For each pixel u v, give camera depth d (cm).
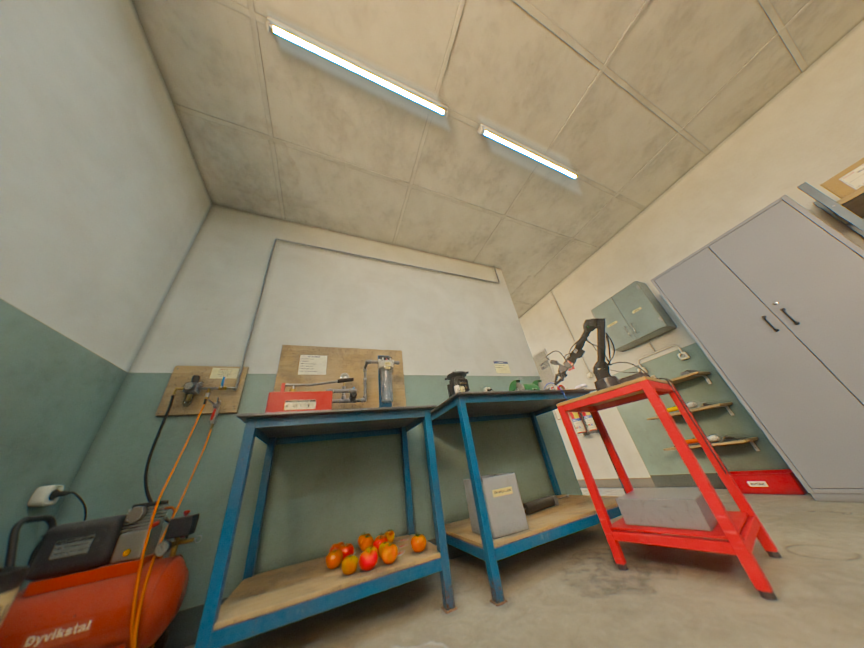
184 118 165.2
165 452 128.4
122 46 121.4
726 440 204.7
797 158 190.7
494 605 97.1
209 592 77.9
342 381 154.1
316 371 177.6
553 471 205.5
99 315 119.3
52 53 93.5
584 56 165.7
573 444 133.2
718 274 198.3
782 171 196.9
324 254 234.6
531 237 298.6
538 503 154.6
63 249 101.9
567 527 123.6
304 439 152.6
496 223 273.8
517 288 384.7
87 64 106.1
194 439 135.1
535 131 200.8
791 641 61.7
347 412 118.7
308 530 134.5
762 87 196.1
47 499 98.7
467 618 91.6
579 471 337.9
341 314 209.3
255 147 184.2
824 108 181.3
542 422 234.6
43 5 89.9
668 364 255.8
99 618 79.8
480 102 179.6
